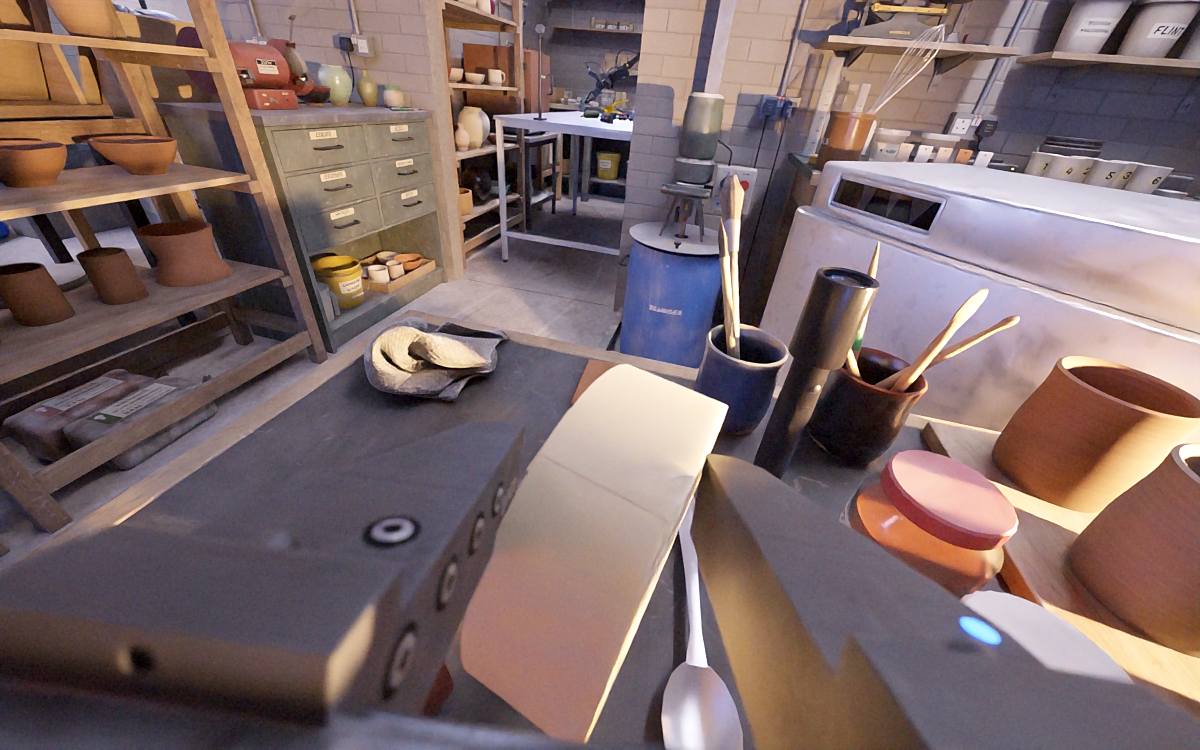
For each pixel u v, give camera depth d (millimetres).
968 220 628
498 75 2838
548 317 2272
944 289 645
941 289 648
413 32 1947
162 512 311
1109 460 328
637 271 1698
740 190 424
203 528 60
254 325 1866
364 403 429
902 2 1492
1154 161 1529
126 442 1176
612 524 97
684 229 1699
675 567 307
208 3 1149
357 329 1959
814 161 1412
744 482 104
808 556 75
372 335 537
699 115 1440
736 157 1864
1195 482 248
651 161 1961
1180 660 263
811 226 852
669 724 223
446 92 2218
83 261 1168
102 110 1407
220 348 1792
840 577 71
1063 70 1464
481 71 3135
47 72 1341
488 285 2561
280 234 1476
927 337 677
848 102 1669
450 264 2531
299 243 1566
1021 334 576
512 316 2248
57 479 1055
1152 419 306
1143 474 327
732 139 1833
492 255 3002
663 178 1984
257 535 60
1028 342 572
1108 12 1258
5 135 1117
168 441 1318
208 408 1422
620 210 4443
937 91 1585
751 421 417
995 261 609
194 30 1304
